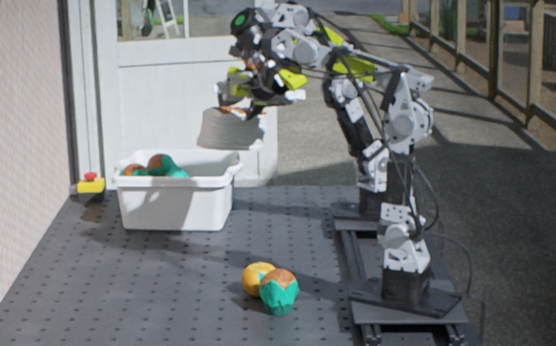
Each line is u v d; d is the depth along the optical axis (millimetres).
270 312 2084
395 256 2027
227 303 2158
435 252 2409
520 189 6049
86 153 5694
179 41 5427
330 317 2065
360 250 2431
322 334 1989
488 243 5133
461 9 9813
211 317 2093
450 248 5081
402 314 1971
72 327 2079
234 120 2195
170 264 2396
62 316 2136
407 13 14394
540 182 6190
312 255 2412
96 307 2172
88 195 2898
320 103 8667
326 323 2038
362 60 1839
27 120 2465
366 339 1902
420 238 1937
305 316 2075
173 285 2270
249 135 2223
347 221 2527
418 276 1965
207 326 2051
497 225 5403
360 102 8674
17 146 2370
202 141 2223
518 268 4783
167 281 2294
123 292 2245
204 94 5576
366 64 1847
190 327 2051
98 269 2389
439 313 1942
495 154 6873
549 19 10430
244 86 2034
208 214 2585
